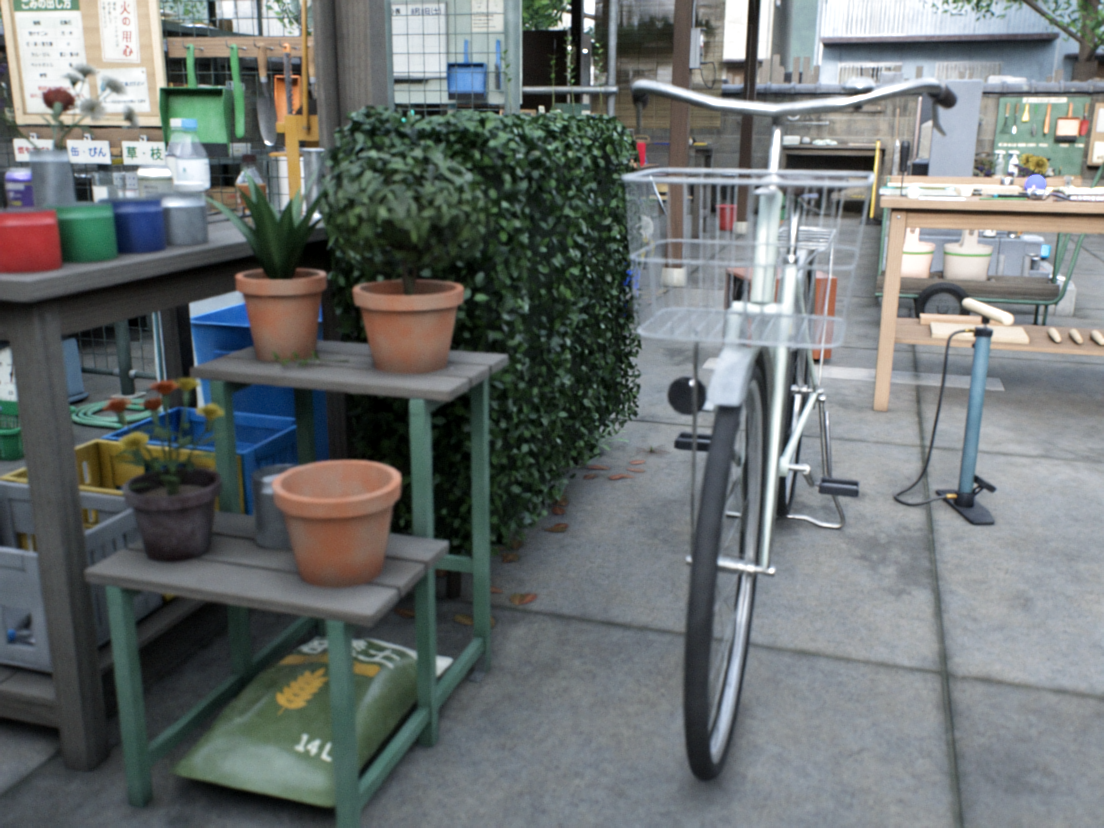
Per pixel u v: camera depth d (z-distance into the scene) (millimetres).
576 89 6328
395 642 2122
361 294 1667
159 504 1514
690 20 6251
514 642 2125
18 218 1484
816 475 3136
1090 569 2496
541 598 2320
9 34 3648
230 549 1613
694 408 1626
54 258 1533
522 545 2606
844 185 1358
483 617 1975
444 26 6448
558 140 2275
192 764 1628
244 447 2518
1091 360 4670
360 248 1625
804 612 2264
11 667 1782
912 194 3609
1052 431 3600
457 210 1574
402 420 2103
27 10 3612
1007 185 3966
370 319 1685
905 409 3859
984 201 3524
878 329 5329
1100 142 10672
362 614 1409
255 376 1696
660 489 3007
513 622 2209
